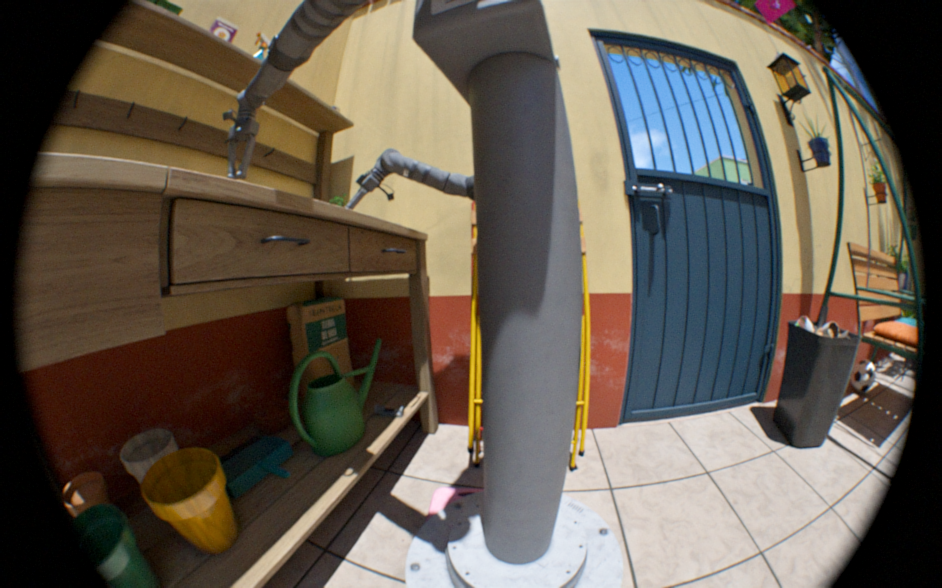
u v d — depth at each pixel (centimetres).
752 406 83.5
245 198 29.3
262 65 30.6
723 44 56.2
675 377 97.6
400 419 86.9
